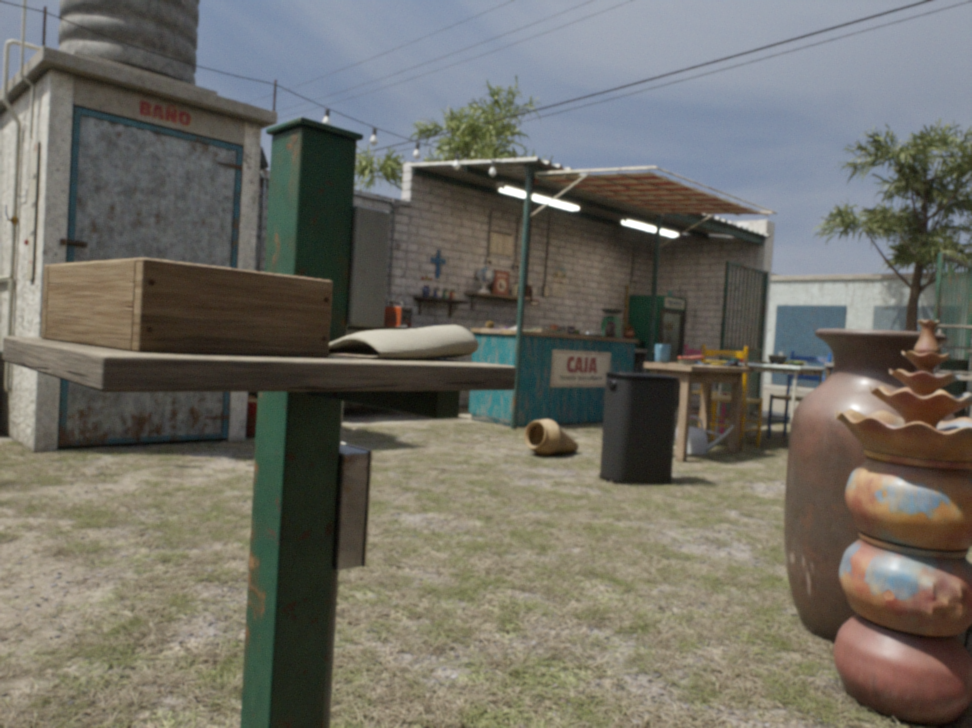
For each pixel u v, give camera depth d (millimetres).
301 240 657
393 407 570
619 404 4185
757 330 9543
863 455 1909
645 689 1696
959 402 1587
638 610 2185
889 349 1963
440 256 7918
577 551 2795
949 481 1574
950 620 1560
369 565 2472
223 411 4807
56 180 4049
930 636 1605
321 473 687
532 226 8924
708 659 1883
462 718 1511
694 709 1612
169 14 4730
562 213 9291
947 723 1623
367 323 706
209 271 404
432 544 2742
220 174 4693
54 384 4105
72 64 3980
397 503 3381
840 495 1941
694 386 10246
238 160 4763
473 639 1917
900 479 1605
